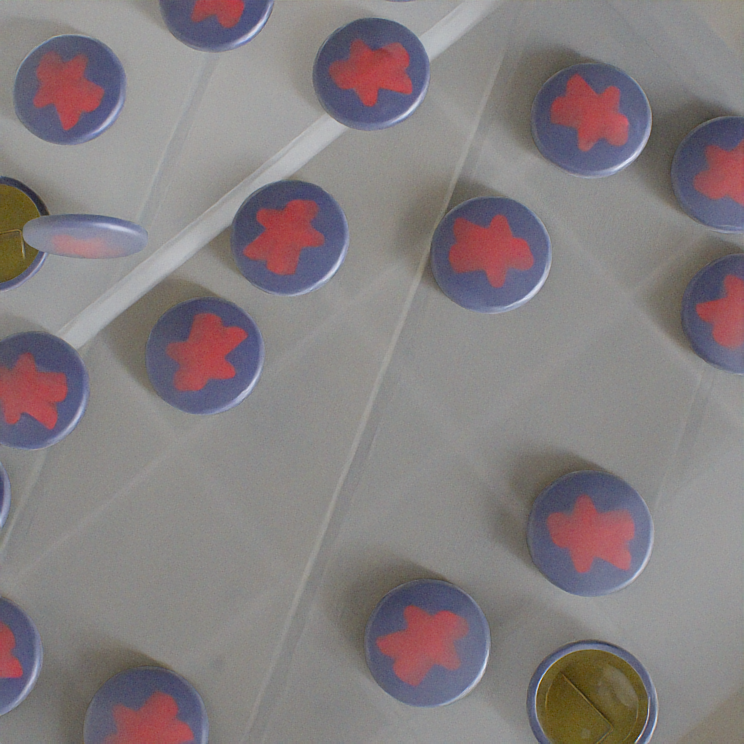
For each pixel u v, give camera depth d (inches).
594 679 13.83
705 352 14.22
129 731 13.95
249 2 15.25
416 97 14.93
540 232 14.56
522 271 14.48
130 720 13.97
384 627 13.96
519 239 14.54
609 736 13.76
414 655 13.87
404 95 14.93
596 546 13.91
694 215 14.50
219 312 14.67
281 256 14.70
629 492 14.02
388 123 14.93
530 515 14.09
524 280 14.47
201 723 13.96
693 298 14.31
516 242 14.53
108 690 14.08
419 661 13.85
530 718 13.69
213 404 14.52
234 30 15.22
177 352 14.61
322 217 14.76
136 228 14.18
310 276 14.67
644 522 13.96
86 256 14.79
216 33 15.22
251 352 14.57
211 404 14.52
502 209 14.63
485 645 13.88
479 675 13.84
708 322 14.24
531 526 14.05
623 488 14.03
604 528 13.94
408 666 13.86
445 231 14.64
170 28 15.32
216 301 14.71
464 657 13.84
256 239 14.76
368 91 14.94
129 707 14.00
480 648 13.87
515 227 14.57
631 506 13.99
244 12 15.23
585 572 13.90
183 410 14.57
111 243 14.28
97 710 14.05
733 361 14.17
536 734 13.67
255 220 14.80
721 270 14.33
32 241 14.31
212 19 15.24
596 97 14.73
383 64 14.98
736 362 14.16
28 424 14.61
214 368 14.54
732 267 14.33
